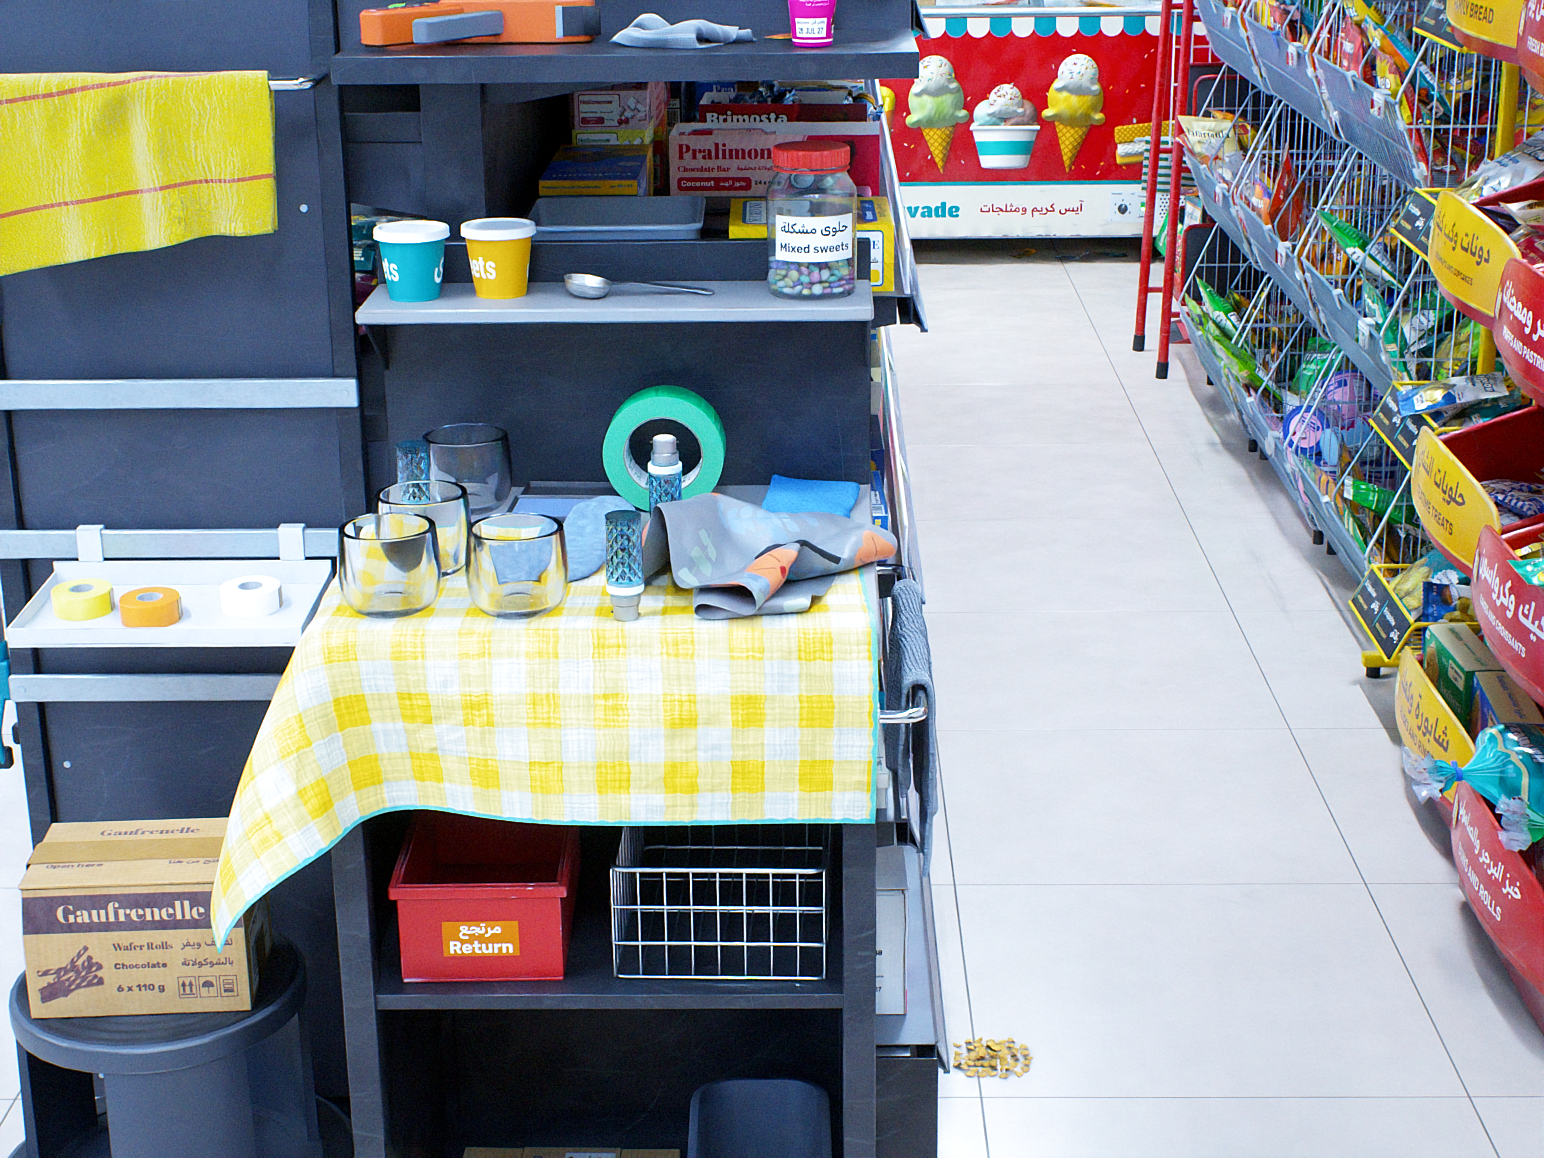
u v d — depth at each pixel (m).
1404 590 4.153
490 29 2.264
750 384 2.489
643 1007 2.245
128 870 2.349
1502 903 3.165
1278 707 4.243
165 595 2.453
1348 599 4.772
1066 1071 3.080
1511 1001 3.238
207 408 2.514
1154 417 6.088
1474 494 3.467
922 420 6.086
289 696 2.102
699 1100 2.507
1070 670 4.422
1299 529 5.203
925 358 6.708
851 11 2.375
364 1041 2.252
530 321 2.340
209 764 2.641
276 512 2.548
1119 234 7.857
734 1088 2.543
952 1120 2.973
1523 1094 3.015
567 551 2.288
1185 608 4.733
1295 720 4.182
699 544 2.171
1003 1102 3.011
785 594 2.178
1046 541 5.144
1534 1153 2.888
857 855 2.184
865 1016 2.235
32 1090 2.459
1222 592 4.824
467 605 2.174
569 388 2.493
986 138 7.766
